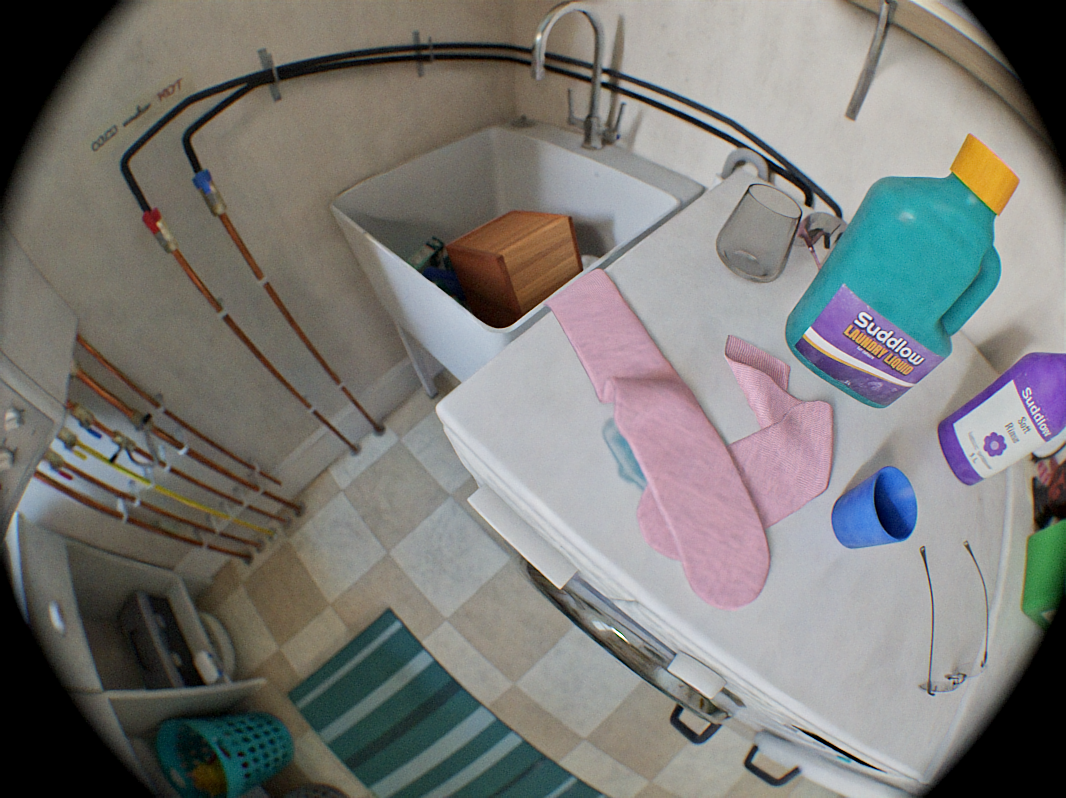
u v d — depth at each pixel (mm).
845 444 283
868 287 226
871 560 221
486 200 1019
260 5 298
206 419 745
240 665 810
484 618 1009
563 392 314
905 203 166
